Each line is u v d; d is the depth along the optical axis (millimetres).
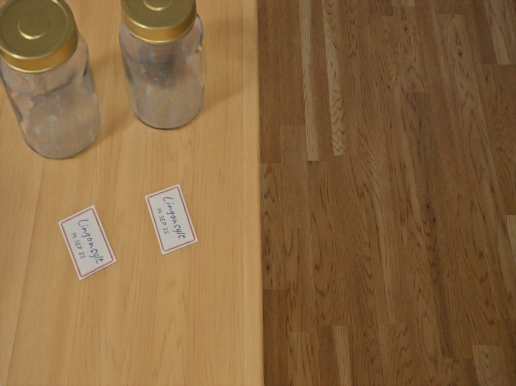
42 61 503
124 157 592
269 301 1494
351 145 1702
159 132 607
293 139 1702
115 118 611
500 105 1787
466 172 1682
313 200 1621
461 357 1458
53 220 560
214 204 575
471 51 1870
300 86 1782
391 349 1457
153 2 532
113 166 587
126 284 537
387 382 1423
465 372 1443
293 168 1661
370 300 1508
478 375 1442
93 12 669
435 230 1600
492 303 1521
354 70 1818
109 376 502
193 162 594
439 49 1868
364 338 1465
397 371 1435
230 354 515
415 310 1502
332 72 1810
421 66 1836
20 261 541
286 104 1752
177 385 501
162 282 539
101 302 529
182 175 587
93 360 507
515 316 1509
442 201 1639
